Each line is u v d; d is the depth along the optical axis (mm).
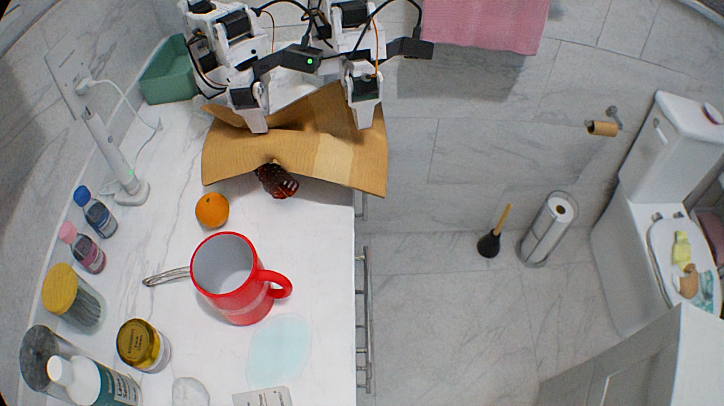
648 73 846
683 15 648
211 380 385
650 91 902
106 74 555
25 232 355
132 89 643
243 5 381
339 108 550
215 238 398
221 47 374
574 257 1449
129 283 452
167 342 401
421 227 1503
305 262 484
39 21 324
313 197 546
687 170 936
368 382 851
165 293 448
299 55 393
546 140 1109
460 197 1348
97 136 415
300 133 498
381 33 409
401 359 1220
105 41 528
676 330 507
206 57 540
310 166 485
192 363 395
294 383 391
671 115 817
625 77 874
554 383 1034
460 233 1521
